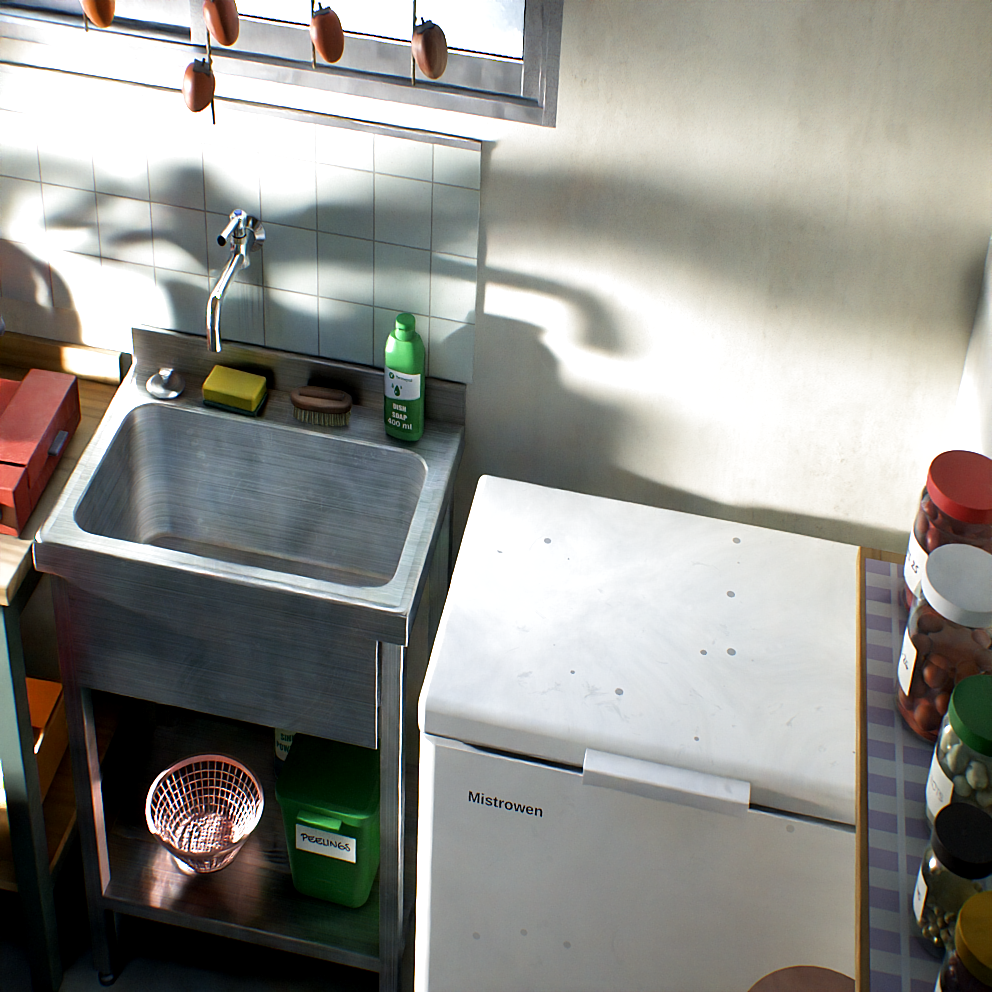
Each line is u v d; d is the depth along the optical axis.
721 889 2.390
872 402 2.662
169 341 2.851
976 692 1.594
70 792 3.044
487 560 2.554
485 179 2.611
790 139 2.482
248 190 2.696
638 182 2.563
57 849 2.947
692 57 2.453
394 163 2.622
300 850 2.879
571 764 2.332
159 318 2.847
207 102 2.310
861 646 1.840
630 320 2.678
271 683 2.586
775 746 2.305
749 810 2.311
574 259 2.646
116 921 3.145
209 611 2.541
